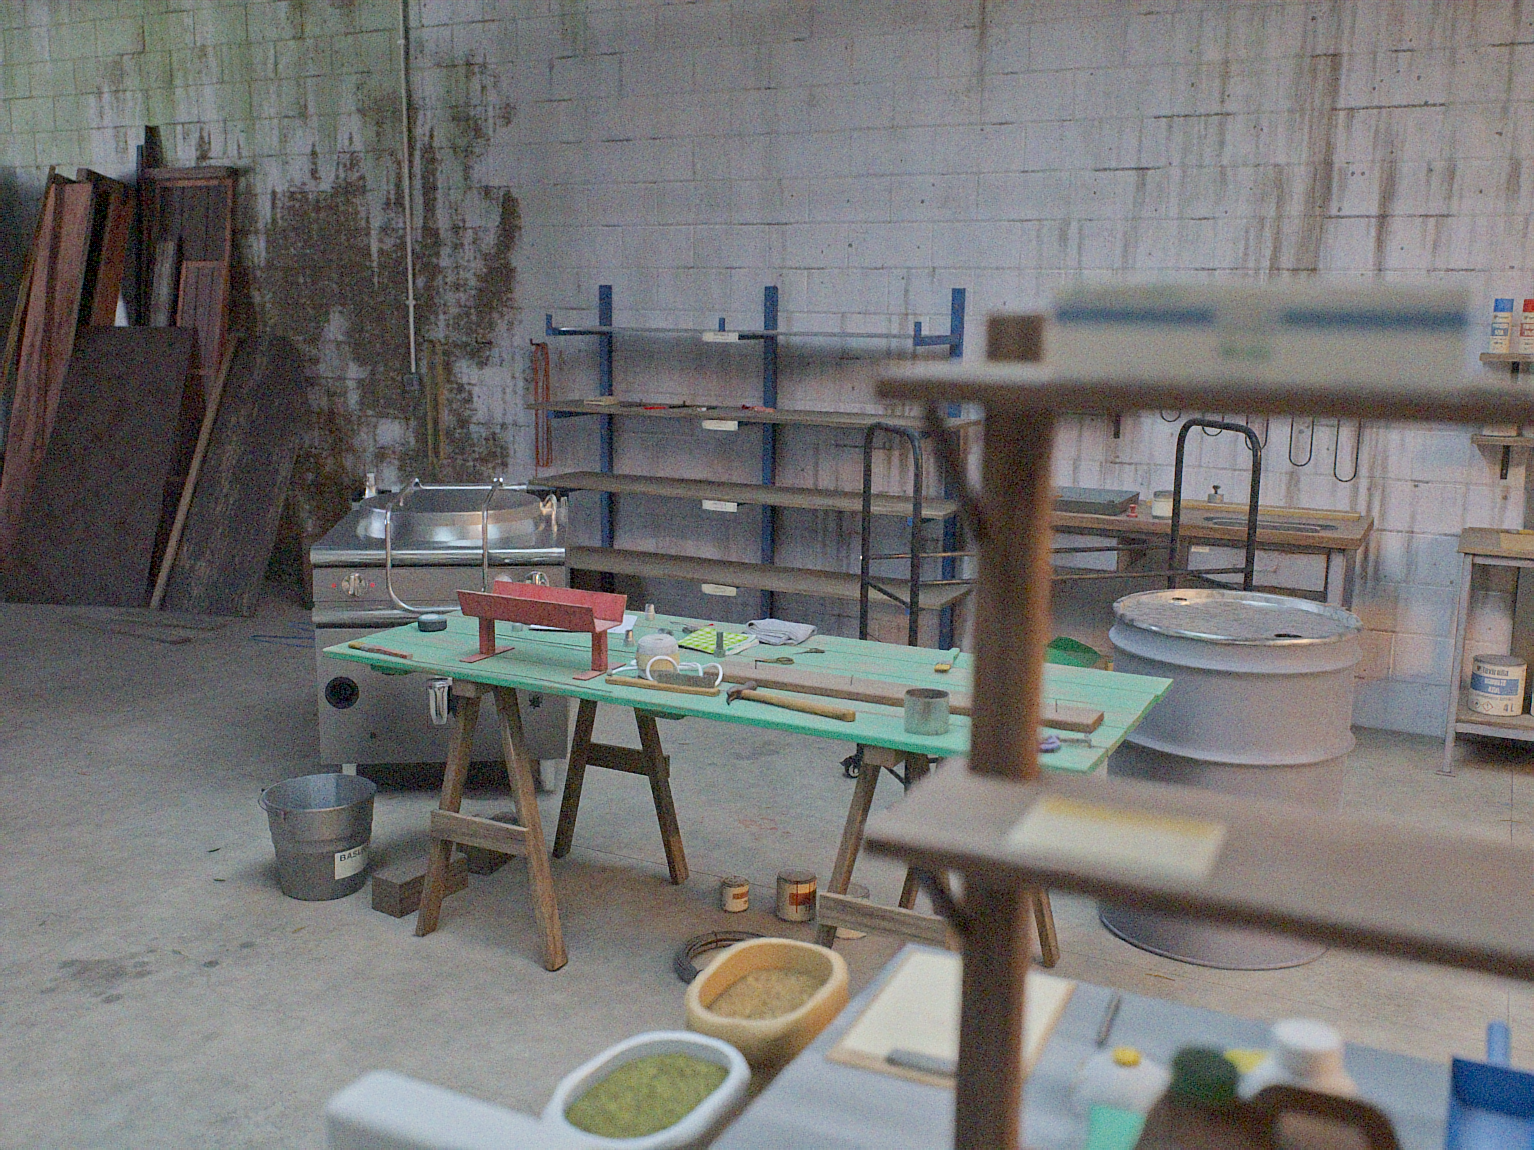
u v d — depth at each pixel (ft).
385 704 15.529
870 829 3.360
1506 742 18.409
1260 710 11.749
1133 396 2.921
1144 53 19.130
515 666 11.792
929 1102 5.246
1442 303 2.689
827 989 7.103
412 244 25.094
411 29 24.392
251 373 26.587
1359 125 18.104
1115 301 2.939
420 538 15.664
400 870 13.183
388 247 25.342
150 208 27.572
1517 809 16.126
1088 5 19.357
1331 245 18.467
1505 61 17.283
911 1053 5.494
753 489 21.952
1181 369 2.905
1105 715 10.611
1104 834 3.327
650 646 11.308
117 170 28.044
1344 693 12.042
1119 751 12.645
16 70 28.879
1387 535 18.709
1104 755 9.788
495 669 11.689
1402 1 17.676
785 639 12.639
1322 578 17.273
